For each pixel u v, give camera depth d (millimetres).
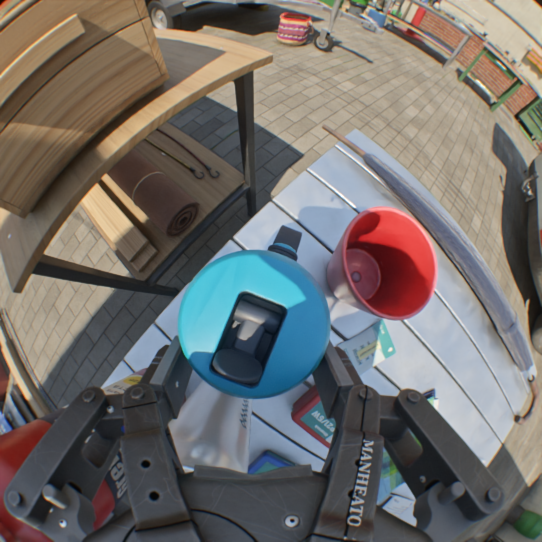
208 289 84
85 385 844
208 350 80
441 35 1433
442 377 257
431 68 1438
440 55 1611
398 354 260
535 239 747
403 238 207
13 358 763
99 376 860
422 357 261
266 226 275
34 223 201
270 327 89
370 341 257
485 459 230
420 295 184
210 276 85
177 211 561
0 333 779
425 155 1142
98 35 88
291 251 105
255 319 89
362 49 1353
